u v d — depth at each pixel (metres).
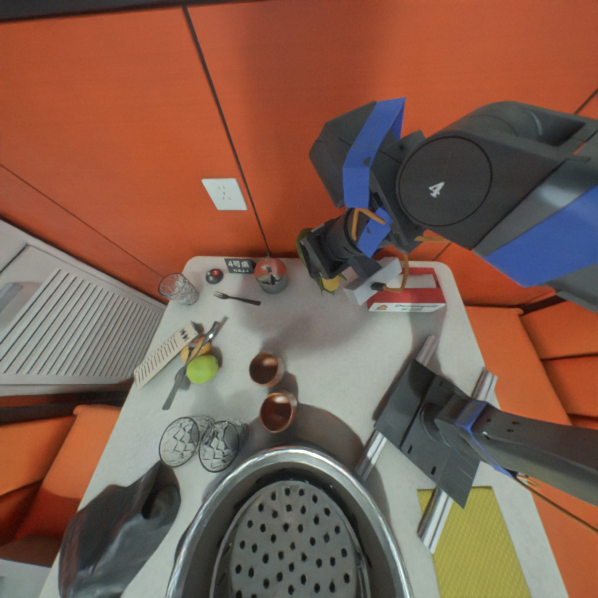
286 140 0.361
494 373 0.702
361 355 0.491
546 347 0.724
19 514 0.600
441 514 0.340
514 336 0.765
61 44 0.272
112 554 0.311
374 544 0.286
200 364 0.443
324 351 0.501
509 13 0.226
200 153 0.393
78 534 0.337
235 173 0.427
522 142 0.085
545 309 0.735
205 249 0.695
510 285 0.773
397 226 0.150
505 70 0.265
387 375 0.466
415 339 0.503
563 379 0.668
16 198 0.537
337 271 0.269
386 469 0.385
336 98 0.303
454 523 0.344
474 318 0.810
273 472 0.353
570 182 0.075
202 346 0.488
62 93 0.321
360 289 0.243
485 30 0.237
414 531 0.343
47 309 0.706
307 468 0.340
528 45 0.245
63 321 0.752
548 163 0.080
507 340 0.756
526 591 0.306
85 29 0.258
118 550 0.314
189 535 0.283
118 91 0.314
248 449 0.412
